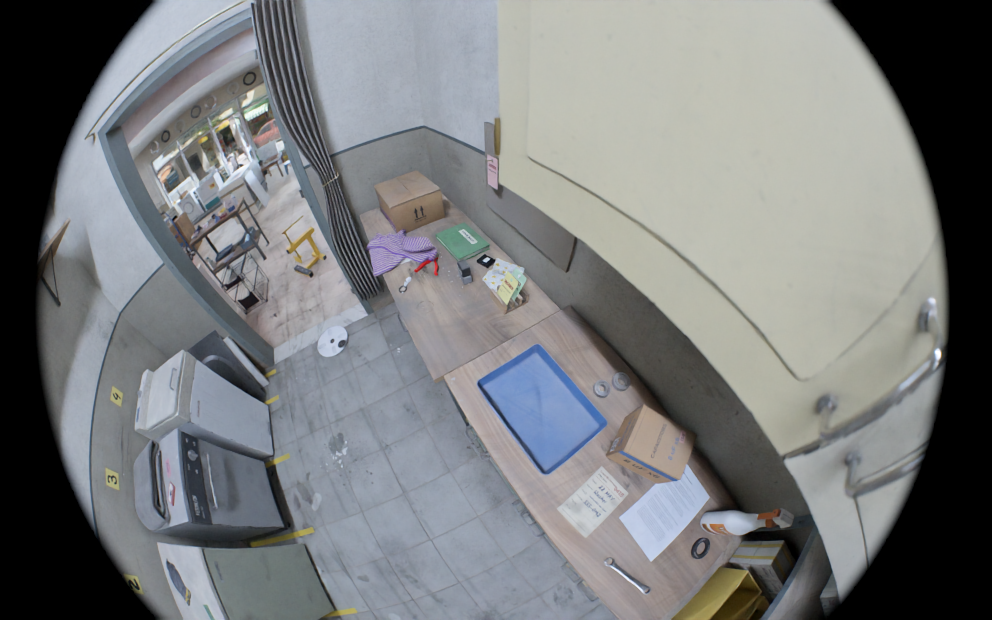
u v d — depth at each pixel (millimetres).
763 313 108
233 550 385
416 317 863
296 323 1891
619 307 636
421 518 1094
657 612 236
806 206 59
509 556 965
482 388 646
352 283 1585
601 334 752
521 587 840
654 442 449
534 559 947
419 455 1323
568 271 759
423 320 855
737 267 117
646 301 544
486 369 684
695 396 490
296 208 3242
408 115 1100
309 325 1878
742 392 137
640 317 581
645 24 76
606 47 109
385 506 1120
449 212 1255
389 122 1075
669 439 447
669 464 414
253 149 4590
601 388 639
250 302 1900
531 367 681
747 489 352
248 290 2134
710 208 119
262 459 1169
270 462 1169
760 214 89
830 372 62
